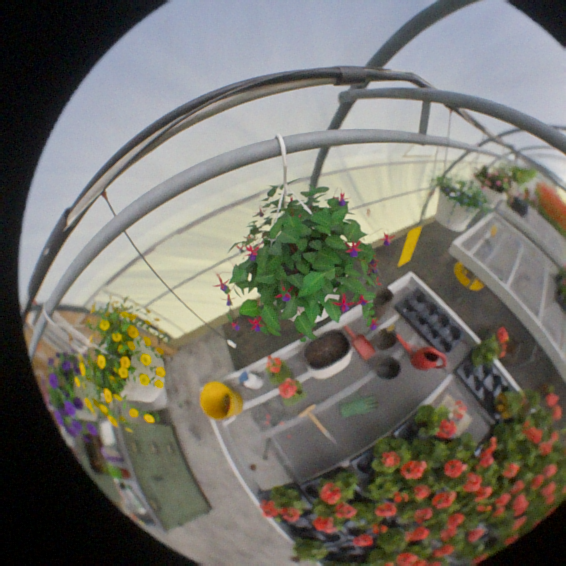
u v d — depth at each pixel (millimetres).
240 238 1350
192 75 165
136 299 943
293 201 434
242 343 1860
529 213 2864
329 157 1039
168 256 943
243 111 424
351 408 849
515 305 1212
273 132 623
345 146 983
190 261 1159
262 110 466
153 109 172
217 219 1014
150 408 914
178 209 696
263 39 161
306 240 297
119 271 608
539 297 2090
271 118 532
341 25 165
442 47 219
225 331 1943
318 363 868
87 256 95
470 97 194
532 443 321
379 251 2836
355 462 603
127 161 115
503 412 573
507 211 2476
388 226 2695
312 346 917
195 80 187
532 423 415
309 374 1007
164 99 172
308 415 862
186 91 203
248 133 552
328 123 713
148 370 288
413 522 259
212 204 858
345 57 314
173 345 1627
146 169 348
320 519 252
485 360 793
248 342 1874
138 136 108
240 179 822
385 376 981
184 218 788
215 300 1722
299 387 841
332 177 1304
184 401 1279
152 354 344
